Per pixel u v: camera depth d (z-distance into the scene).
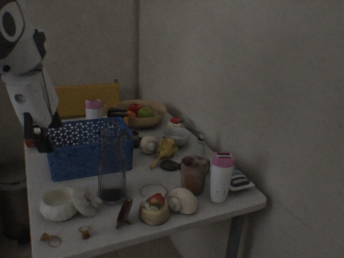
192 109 1.342
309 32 0.748
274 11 0.841
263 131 0.945
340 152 0.715
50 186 0.938
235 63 1.027
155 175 1.018
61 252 0.711
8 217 1.681
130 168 1.038
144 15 1.705
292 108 0.829
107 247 0.739
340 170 0.721
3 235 1.772
